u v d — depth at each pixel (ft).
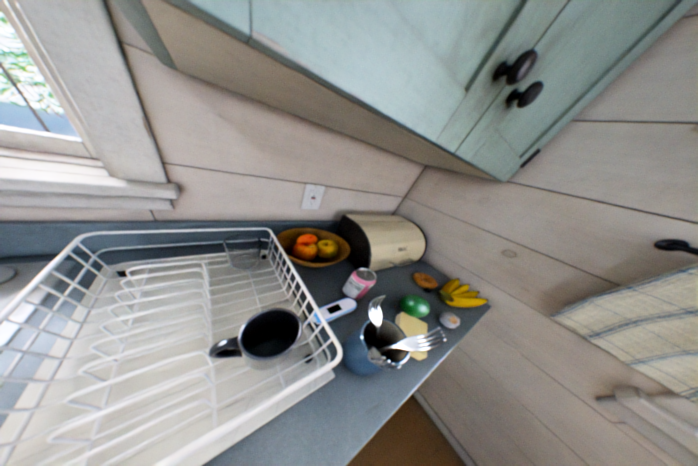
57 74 0.721
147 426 0.482
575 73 0.974
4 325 0.787
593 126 1.328
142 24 0.438
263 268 1.530
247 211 1.653
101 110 0.834
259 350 0.881
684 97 1.067
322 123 1.262
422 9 0.462
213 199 1.428
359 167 1.882
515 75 0.646
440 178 2.271
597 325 1.310
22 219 1.011
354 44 0.434
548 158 1.526
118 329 0.824
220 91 1.001
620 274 1.324
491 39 0.608
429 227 2.484
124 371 0.750
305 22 0.372
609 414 1.460
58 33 0.663
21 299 0.609
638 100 1.180
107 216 1.184
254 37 0.355
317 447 0.710
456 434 2.607
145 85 0.869
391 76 0.528
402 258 2.138
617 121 1.254
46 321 0.675
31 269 1.033
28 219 1.022
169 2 0.316
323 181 1.799
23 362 0.710
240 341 0.679
